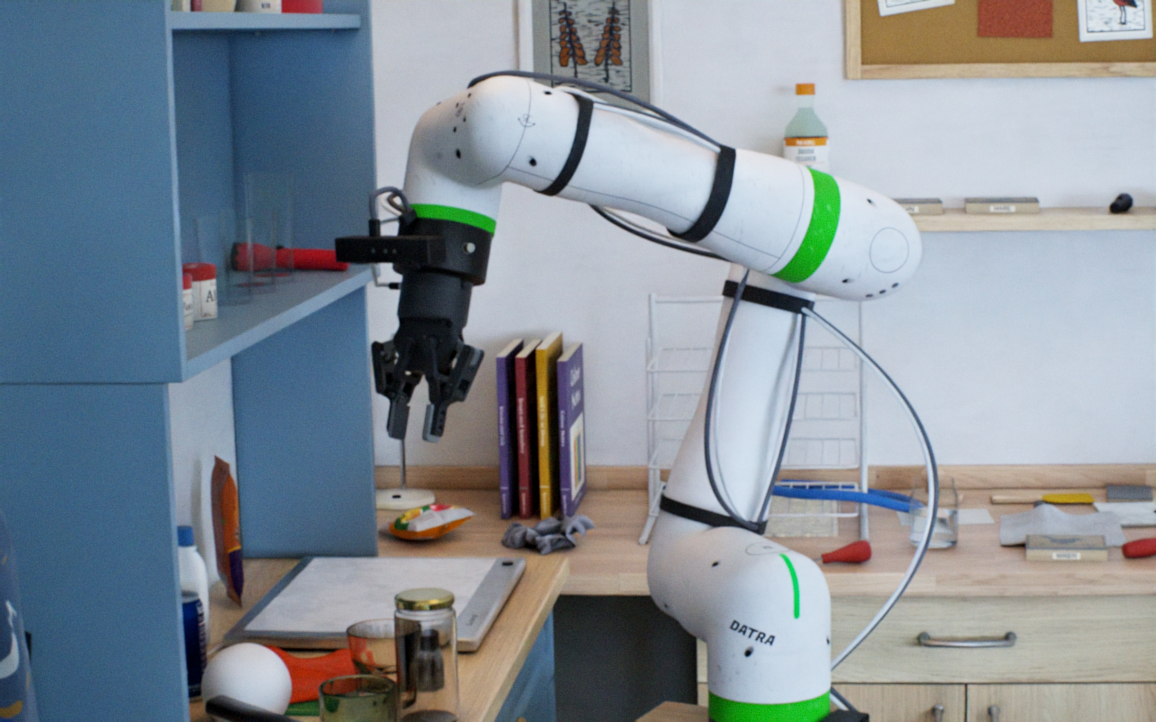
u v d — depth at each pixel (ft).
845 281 7.545
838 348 11.435
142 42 6.856
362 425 10.098
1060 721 10.351
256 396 10.140
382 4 12.068
